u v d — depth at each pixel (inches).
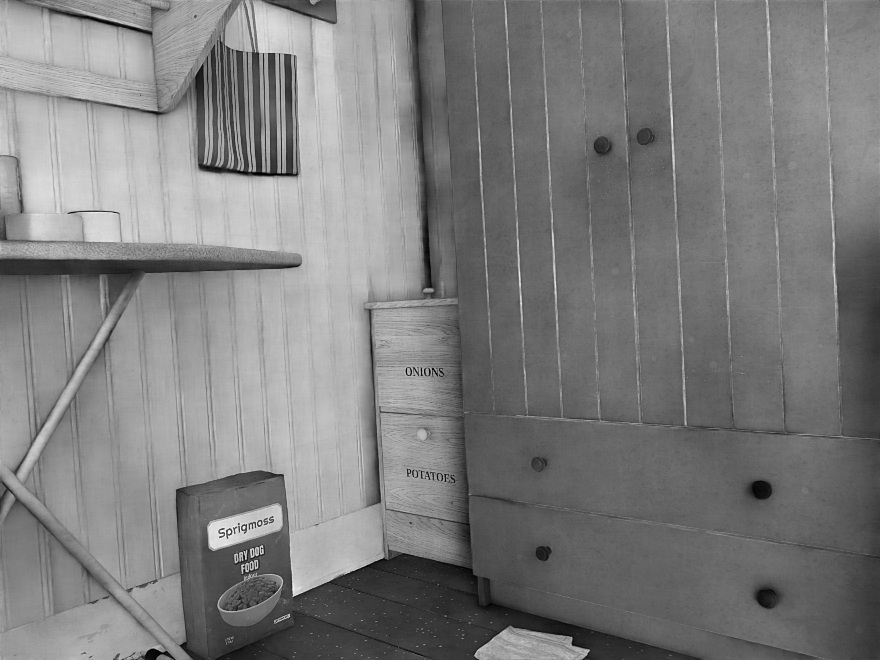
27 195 59.68
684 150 56.63
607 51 60.10
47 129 60.96
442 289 96.13
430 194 96.41
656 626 62.42
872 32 48.34
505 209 67.31
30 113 59.98
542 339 65.68
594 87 61.02
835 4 49.58
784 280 52.68
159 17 66.38
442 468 81.27
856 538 50.78
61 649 60.44
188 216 70.57
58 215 46.71
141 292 66.84
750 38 53.11
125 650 64.49
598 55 60.62
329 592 78.62
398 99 93.17
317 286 82.50
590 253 62.19
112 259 48.12
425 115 96.12
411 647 65.03
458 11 69.26
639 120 58.75
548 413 65.77
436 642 65.74
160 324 68.17
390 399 85.61
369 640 66.85
